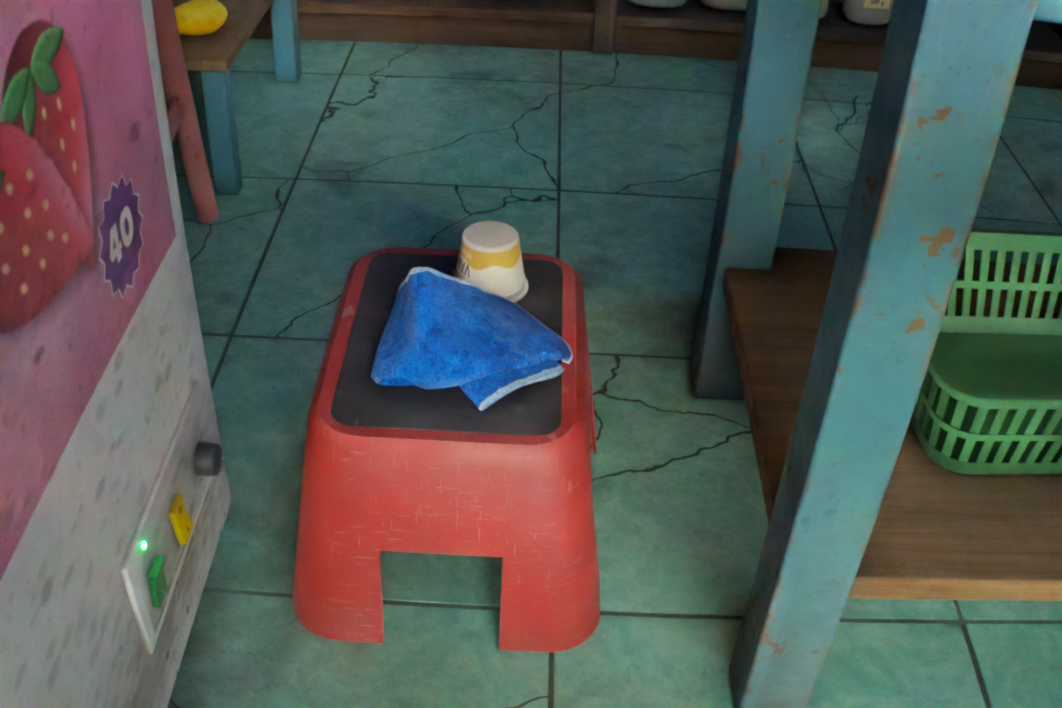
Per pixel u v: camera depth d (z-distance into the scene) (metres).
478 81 1.961
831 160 1.780
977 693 0.955
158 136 0.768
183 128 1.433
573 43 2.084
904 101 0.574
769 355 1.042
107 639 0.710
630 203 1.631
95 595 0.688
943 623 1.022
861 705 0.944
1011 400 0.829
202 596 1.011
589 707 0.936
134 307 0.742
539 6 2.056
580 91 1.945
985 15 0.539
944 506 0.887
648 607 1.027
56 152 0.597
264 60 2.009
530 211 1.599
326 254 1.486
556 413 0.908
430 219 1.570
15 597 0.569
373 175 1.667
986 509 0.886
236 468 1.151
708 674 0.968
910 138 0.585
